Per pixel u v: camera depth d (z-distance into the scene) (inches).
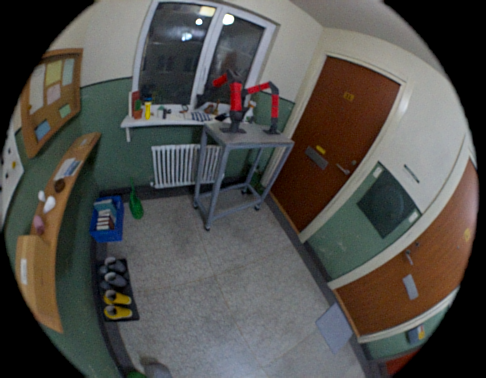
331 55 34.64
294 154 68.19
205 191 74.37
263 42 36.18
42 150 10.04
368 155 36.17
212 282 44.64
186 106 45.01
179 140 54.08
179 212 61.13
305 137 60.67
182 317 32.92
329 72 40.32
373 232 36.27
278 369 23.06
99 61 17.02
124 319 24.45
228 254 54.12
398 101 20.28
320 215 57.38
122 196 56.30
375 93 27.59
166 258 45.61
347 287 44.45
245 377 20.15
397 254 27.13
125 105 33.93
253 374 21.34
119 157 45.57
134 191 54.63
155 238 49.36
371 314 29.73
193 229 57.52
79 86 16.90
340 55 31.30
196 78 41.22
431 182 15.75
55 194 13.62
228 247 56.29
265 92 52.43
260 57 41.34
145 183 60.50
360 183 40.05
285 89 53.94
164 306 33.59
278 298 45.17
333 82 40.77
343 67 33.92
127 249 41.96
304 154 62.92
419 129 16.57
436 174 13.56
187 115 43.76
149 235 49.26
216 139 35.93
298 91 56.12
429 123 12.05
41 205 10.02
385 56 15.36
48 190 12.79
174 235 53.00
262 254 57.82
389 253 29.19
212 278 45.69
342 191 47.38
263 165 86.50
